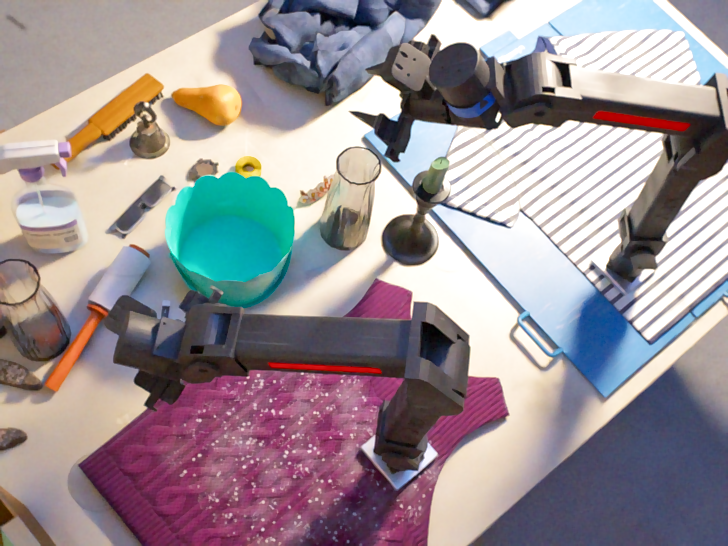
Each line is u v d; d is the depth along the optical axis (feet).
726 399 7.825
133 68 5.032
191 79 5.057
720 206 5.156
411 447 3.764
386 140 3.627
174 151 4.844
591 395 4.591
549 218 4.955
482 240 4.848
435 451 4.259
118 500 3.986
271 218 4.615
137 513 3.977
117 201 4.668
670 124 3.487
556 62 3.365
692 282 4.909
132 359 3.191
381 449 3.839
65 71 8.271
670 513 7.314
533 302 4.733
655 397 7.735
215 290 3.659
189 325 3.104
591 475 7.354
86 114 4.862
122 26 8.577
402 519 4.136
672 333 4.775
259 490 4.100
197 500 4.041
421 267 4.762
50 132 4.784
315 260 4.689
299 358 2.974
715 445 7.626
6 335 4.284
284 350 2.987
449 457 4.344
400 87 3.435
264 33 5.089
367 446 4.218
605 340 4.699
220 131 4.939
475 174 5.004
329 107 5.112
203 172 4.789
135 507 3.987
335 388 4.359
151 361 3.207
